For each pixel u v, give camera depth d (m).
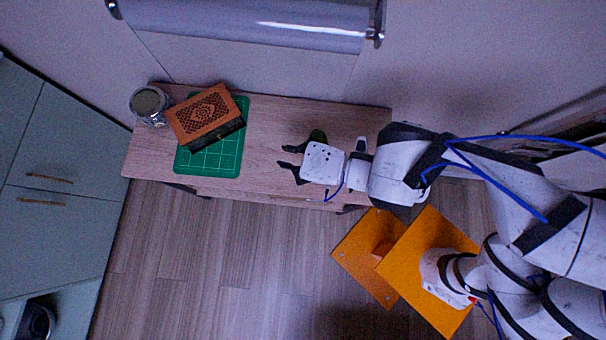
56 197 1.040
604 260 0.281
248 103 0.873
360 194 0.809
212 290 1.440
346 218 1.550
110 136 1.292
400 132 0.459
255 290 1.445
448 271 0.778
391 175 0.471
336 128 0.861
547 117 0.842
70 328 1.277
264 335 1.392
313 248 1.505
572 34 0.525
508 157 0.364
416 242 0.944
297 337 1.393
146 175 0.810
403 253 0.934
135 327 1.389
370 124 0.867
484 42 0.571
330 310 1.428
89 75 0.922
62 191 1.063
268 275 1.465
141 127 0.847
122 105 1.154
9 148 0.852
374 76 0.736
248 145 0.840
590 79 0.646
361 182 0.580
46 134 0.969
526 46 0.568
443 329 0.877
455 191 1.604
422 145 0.446
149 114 0.764
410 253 0.934
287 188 0.809
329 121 0.866
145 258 1.473
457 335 1.411
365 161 0.584
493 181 0.331
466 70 0.667
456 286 0.751
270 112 0.870
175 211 1.539
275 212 1.550
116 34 0.688
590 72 0.623
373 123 0.868
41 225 0.991
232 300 1.430
